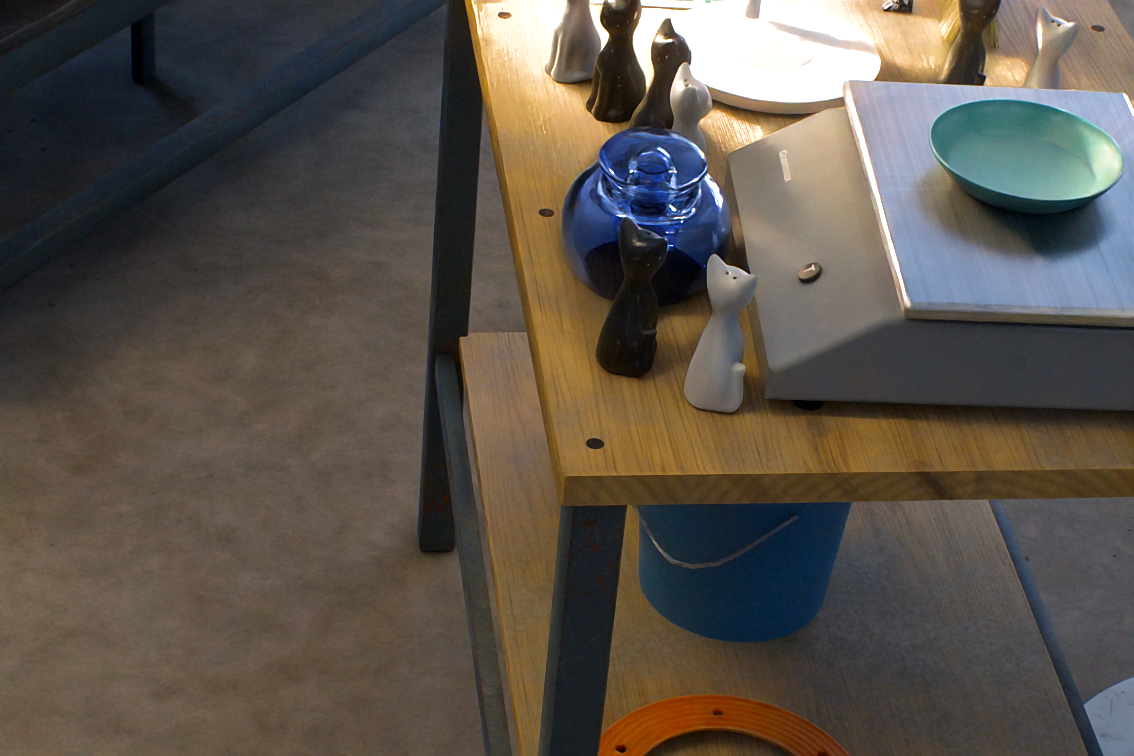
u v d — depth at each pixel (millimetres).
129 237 3524
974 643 2504
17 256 3177
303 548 3017
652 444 1813
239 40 3997
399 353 3351
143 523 3031
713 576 2431
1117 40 2372
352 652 2877
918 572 2586
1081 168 1952
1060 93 2056
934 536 2635
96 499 3060
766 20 2312
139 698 2789
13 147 3691
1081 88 2290
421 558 3019
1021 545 3124
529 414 2752
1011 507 3184
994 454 1834
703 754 2350
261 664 2849
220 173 3676
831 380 1835
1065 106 2039
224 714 2780
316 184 3671
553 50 2220
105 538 3003
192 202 3608
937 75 2287
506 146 2129
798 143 2029
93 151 3699
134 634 2872
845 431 1843
